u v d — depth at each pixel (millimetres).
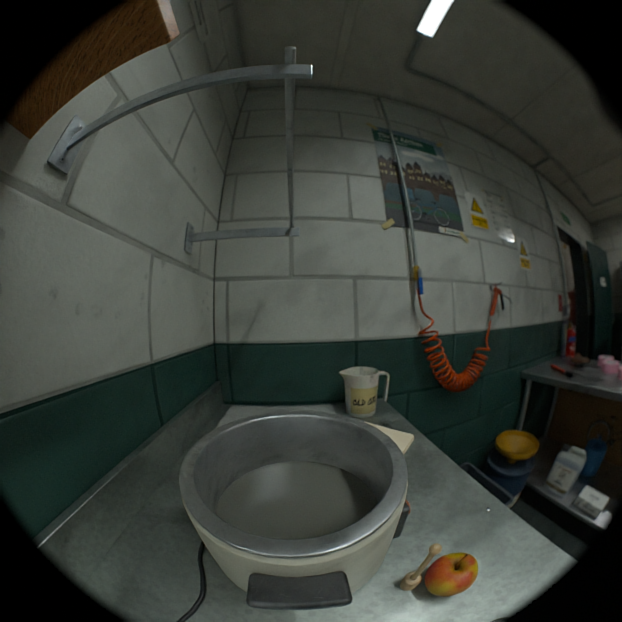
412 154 771
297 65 101
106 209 191
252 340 692
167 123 268
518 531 81
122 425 214
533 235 856
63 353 131
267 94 723
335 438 268
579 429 506
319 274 718
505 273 805
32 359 82
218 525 86
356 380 576
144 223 293
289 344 704
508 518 115
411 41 351
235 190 701
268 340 697
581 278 1046
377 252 740
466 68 394
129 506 142
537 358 830
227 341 686
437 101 709
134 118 173
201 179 504
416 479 282
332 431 270
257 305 697
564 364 671
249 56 490
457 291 768
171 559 95
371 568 90
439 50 350
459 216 781
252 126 711
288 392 698
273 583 58
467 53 294
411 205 757
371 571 91
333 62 565
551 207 919
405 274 748
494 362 783
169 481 252
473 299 776
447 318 761
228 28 251
